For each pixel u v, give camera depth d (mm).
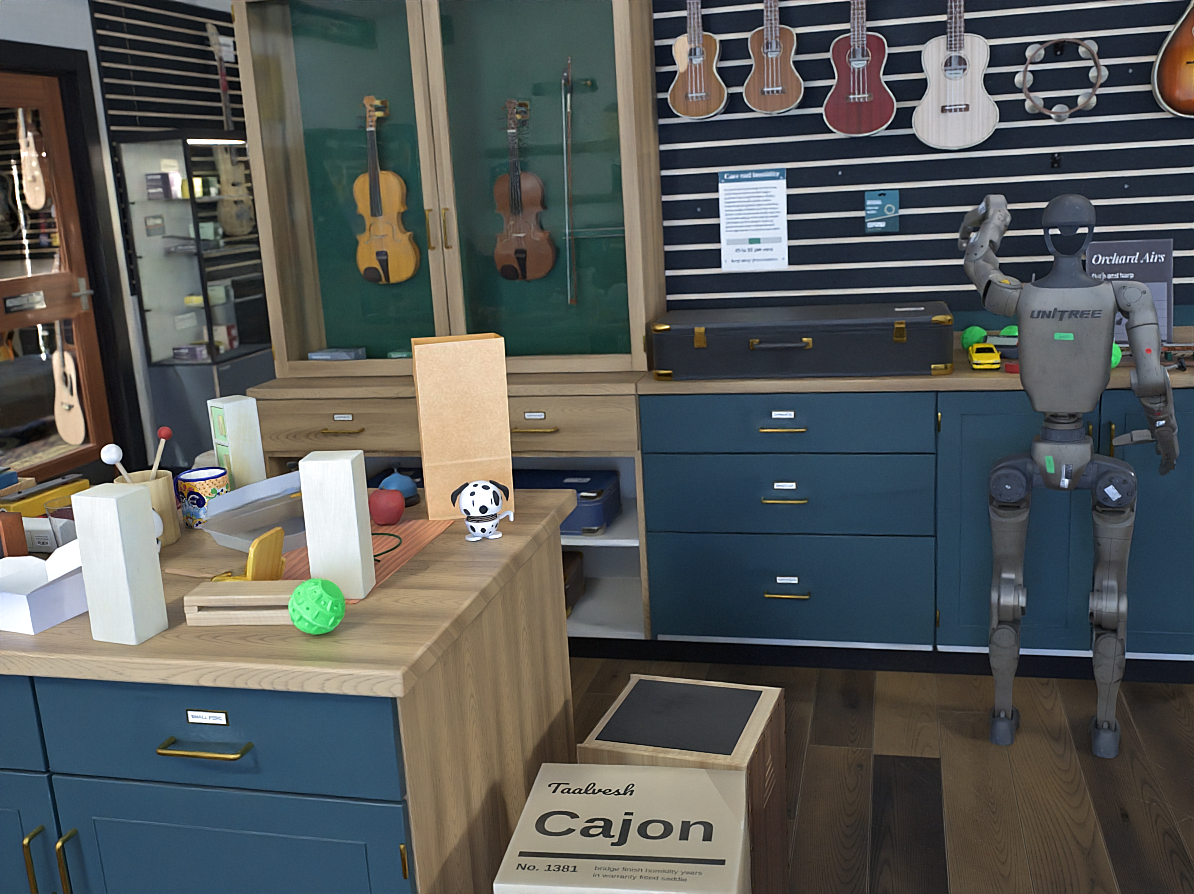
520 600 2005
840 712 3089
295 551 1951
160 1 6146
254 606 1646
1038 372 2632
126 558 1562
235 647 1559
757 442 3185
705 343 3170
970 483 3071
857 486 3146
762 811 2000
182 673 1528
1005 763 2779
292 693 1529
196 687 1564
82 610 1724
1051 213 2555
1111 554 2724
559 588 2237
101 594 1587
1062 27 3209
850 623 3239
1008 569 2839
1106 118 3247
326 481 1669
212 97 6618
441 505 2085
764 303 3583
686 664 3449
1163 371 2498
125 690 1595
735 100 3465
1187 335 3297
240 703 1553
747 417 3176
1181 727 2895
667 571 3336
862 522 3166
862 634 3238
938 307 3193
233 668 1506
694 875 1541
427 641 1540
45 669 1582
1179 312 3321
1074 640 3099
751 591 3288
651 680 2222
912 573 3164
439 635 1570
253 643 1569
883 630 3221
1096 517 2731
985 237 2841
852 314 3157
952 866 2389
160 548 1938
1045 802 2602
